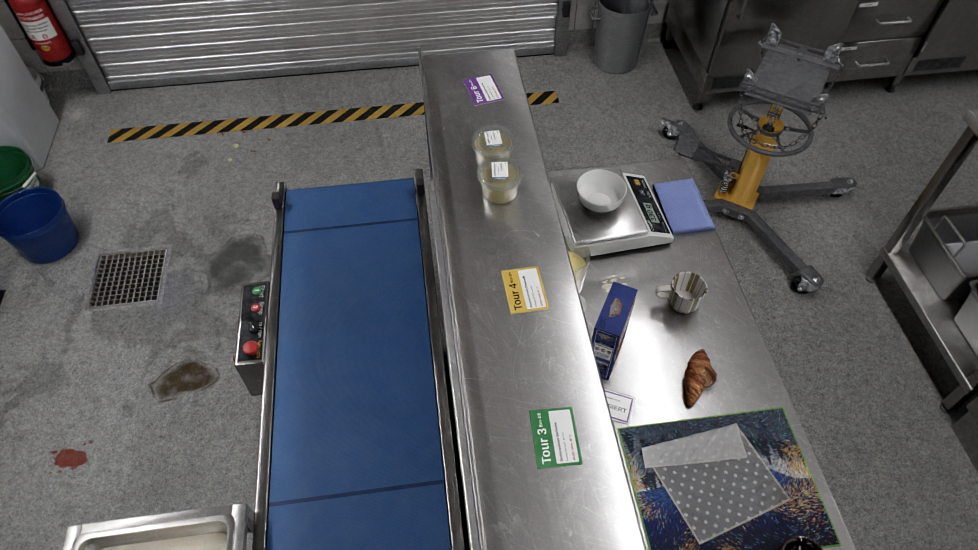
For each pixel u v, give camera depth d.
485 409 1.176
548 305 1.302
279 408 1.722
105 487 2.475
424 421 1.702
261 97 3.774
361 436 1.678
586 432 1.151
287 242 2.044
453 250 1.384
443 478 1.616
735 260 3.101
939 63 3.620
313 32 3.701
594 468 1.114
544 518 1.066
